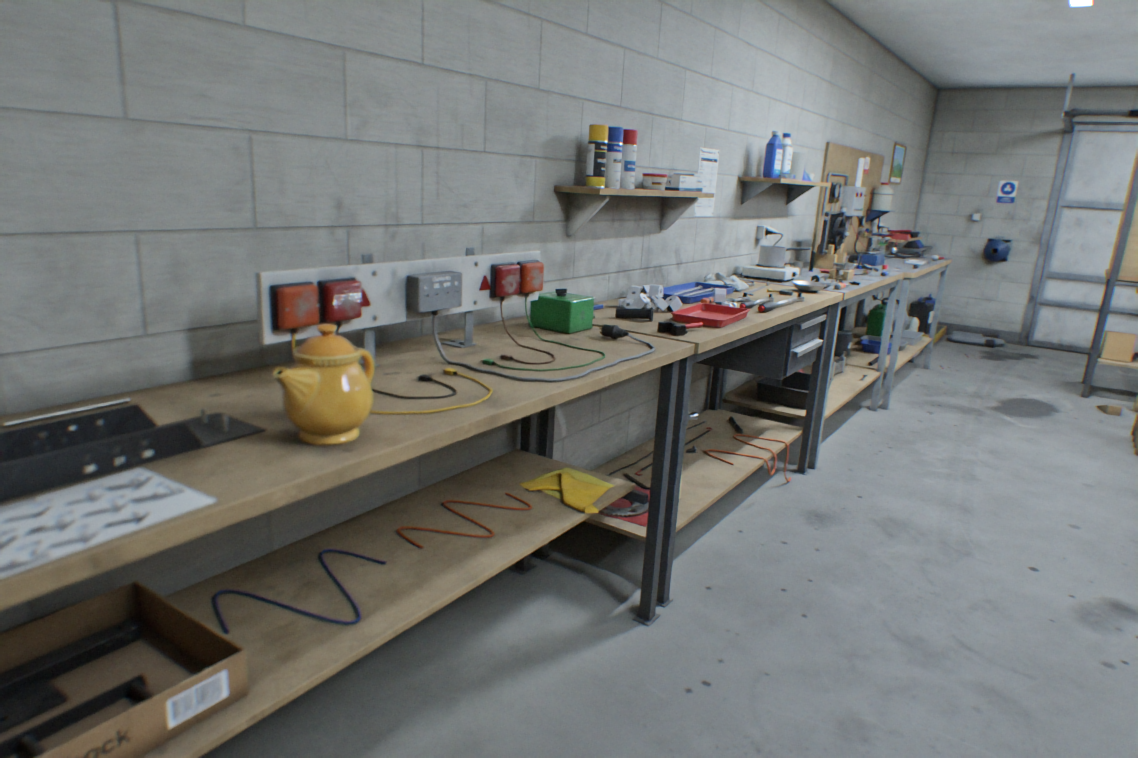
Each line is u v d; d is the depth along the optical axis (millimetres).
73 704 1260
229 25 1494
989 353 6981
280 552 1797
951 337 7437
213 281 1568
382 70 1823
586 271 2755
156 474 1094
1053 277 7237
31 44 1230
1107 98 6749
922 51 5630
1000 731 1999
